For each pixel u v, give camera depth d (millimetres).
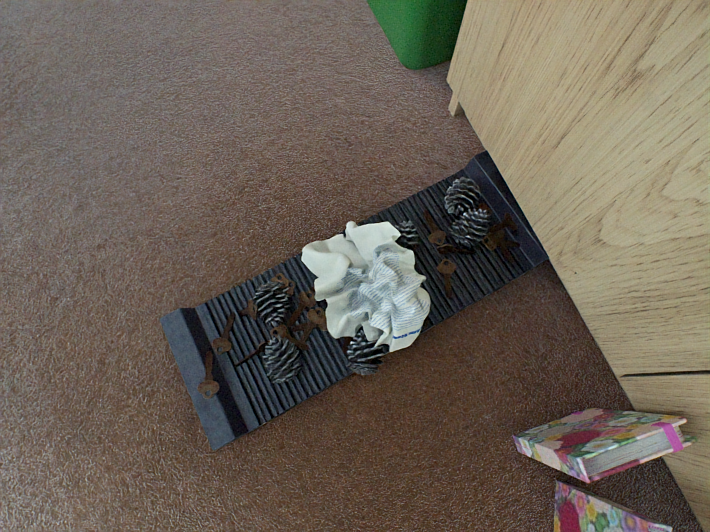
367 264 517
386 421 489
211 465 475
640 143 301
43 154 607
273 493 466
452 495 464
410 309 446
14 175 597
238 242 562
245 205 579
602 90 316
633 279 359
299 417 491
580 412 478
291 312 507
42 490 468
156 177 594
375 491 466
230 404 464
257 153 605
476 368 508
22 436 486
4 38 678
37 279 547
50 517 460
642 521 322
